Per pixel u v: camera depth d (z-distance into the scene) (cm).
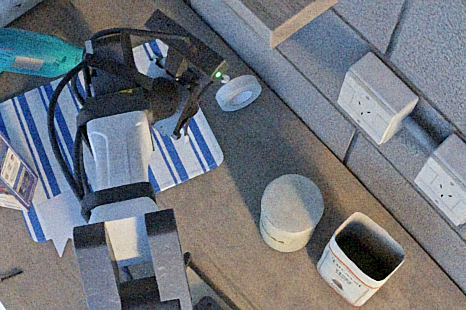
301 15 47.6
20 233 105.5
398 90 78.5
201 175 109.1
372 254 97.4
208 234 105.5
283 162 109.9
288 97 111.8
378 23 76.1
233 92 107.1
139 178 64.1
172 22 87.1
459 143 75.9
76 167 66.6
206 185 108.5
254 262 103.8
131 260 62.3
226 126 112.3
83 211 61.2
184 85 88.6
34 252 104.4
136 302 59.4
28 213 106.4
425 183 80.6
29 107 113.4
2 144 92.5
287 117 112.9
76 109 113.2
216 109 113.5
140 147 68.8
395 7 71.4
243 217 106.5
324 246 104.7
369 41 81.1
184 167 109.2
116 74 79.0
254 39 108.0
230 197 107.7
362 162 104.2
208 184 108.5
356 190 108.1
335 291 102.0
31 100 113.9
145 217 58.7
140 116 72.5
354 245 98.2
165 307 59.2
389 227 105.7
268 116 113.0
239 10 48.5
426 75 74.8
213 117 112.9
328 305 101.2
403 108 77.6
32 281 102.6
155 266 58.2
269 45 48.2
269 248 104.6
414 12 69.2
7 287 102.2
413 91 79.2
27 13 121.1
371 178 105.2
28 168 103.4
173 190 108.2
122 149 67.8
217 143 110.8
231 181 108.7
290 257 104.1
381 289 102.1
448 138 76.2
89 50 81.7
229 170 109.4
